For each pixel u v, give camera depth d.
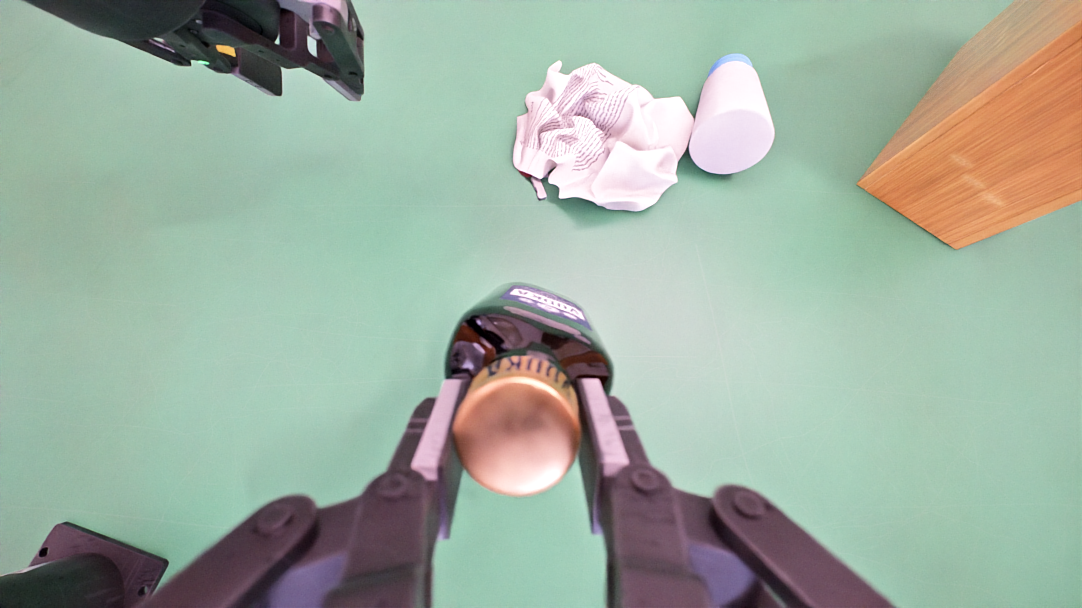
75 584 0.204
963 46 0.387
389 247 0.303
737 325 0.288
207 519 0.238
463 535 0.238
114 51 0.366
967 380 0.279
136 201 0.312
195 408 0.260
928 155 0.282
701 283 0.299
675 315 0.290
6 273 0.289
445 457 0.081
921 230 0.320
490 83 0.364
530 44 0.382
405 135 0.341
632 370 0.275
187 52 0.191
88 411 0.257
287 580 0.062
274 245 0.302
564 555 0.236
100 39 0.371
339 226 0.309
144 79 0.355
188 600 0.052
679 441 0.260
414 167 0.329
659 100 0.324
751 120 0.277
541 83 0.365
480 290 0.293
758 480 0.253
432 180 0.325
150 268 0.293
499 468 0.089
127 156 0.326
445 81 0.363
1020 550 0.243
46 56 0.362
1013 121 0.238
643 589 0.051
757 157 0.301
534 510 0.244
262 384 0.266
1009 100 0.233
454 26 0.388
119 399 0.260
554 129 0.329
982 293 0.302
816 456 0.259
